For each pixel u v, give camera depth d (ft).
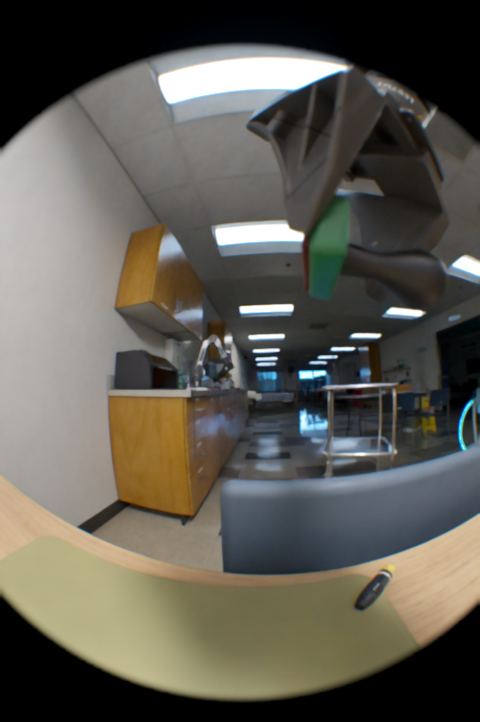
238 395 11.018
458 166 1.557
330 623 0.174
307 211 0.182
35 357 2.125
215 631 0.180
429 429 8.548
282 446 9.980
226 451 7.196
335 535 0.471
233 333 20.865
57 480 2.240
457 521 0.373
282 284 10.837
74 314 2.925
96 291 3.452
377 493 0.481
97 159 2.214
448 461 0.460
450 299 9.508
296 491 0.532
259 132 0.241
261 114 0.193
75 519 2.337
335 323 17.443
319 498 0.510
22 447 1.726
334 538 0.469
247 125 0.231
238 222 6.099
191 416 3.945
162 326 5.755
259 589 0.303
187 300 6.112
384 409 6.412
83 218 2.593
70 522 2.199
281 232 6.710
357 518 0.473
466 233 3.825
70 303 2.792
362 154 0.208
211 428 5.370
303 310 14.679
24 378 1.913
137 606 0.209
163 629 0.165
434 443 6.605
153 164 3.304
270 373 51.699
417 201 0.230
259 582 0.337
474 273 6.010
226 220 5.982
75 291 2.872
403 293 0.240
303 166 0.180
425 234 0.233
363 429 12.070
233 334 21.243
